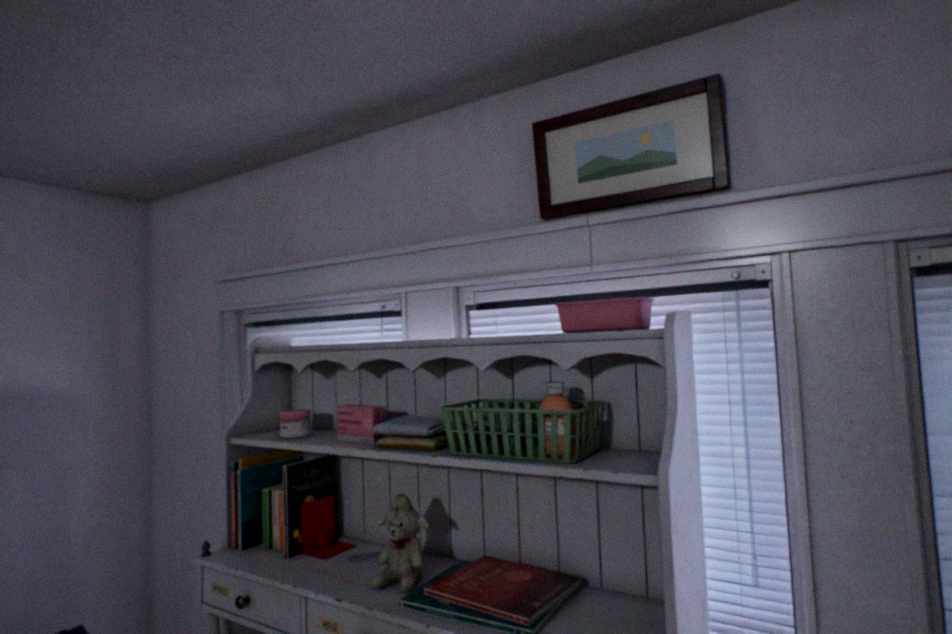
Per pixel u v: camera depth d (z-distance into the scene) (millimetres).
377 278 1694
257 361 1622
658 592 1128
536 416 1252
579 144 1355
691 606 978
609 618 1059
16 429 2012
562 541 1241
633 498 1161
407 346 1343
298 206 1924
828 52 1106
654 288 1369
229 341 2076
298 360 1529
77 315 2194
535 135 1400
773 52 1158
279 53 1260
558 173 1388
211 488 2141
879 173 1026
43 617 2045
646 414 1152
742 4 1139
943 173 990
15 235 2048
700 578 1045
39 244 2106
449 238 1539
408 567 1250
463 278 1529
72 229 2200
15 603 1982
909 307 1025
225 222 2144
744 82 1186
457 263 1541
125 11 1087
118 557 2258
